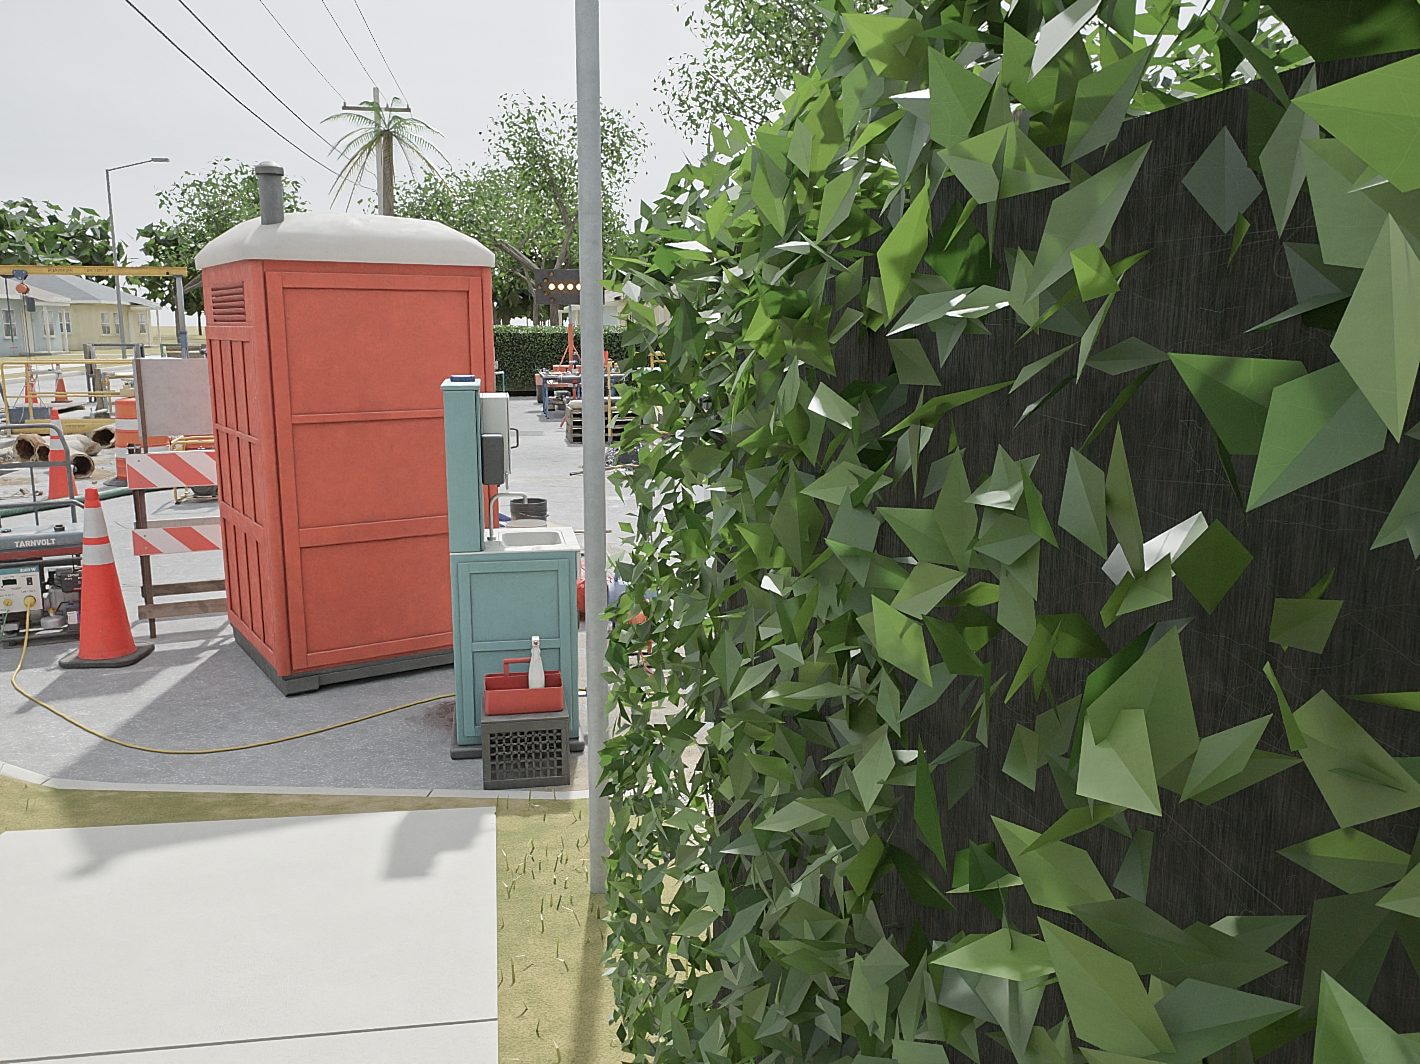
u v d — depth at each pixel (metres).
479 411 4.424
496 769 4.288
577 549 4.549
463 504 4.433
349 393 5.282
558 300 24.692
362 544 5.432
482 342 5.588
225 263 5.421
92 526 5.805
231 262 5.309
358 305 5.240
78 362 17.890
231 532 5.983
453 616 4.510
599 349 2.970
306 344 5.140
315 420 5.203
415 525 5.549
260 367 5.040
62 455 11.123
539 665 4.328
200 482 6.512
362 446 5.356
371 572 5.479
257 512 5.396
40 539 6.161
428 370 5.474
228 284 5.398
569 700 4.652
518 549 4.531
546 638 4.595
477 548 4.475
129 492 11.634
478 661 4.562
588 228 2.902
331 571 5.370
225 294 5.530
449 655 5.775
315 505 5.279
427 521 5.580
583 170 2.878
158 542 6.392
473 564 4.474
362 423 5.339
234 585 6.064
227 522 6.047
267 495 5.151
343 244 5.129
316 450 5.241
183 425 6.528
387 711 5.148
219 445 6.012
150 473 6.412
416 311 5.395
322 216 5.199
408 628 5.630
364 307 5.257
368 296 5.259
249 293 5.065
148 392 6.424
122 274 19.486
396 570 5.547
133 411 12.279
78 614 6.292
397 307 5.342
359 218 5.291
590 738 3.175
